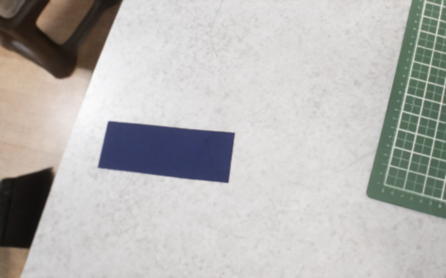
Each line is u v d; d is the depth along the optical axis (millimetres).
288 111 554
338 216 507
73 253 497
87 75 1462
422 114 544
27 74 1471
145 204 517
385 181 517
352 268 486
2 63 1490
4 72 1477
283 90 564
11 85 1458
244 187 522
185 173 528
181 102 562
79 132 551
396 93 555
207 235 503
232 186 522
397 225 501
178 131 548
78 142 546
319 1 608
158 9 612
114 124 553
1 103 1435
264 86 566
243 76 572
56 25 1538
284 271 487
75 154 540
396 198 509
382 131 538
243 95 563
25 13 1232
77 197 521
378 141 537
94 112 560
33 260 494
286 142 540
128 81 574
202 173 528
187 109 558
